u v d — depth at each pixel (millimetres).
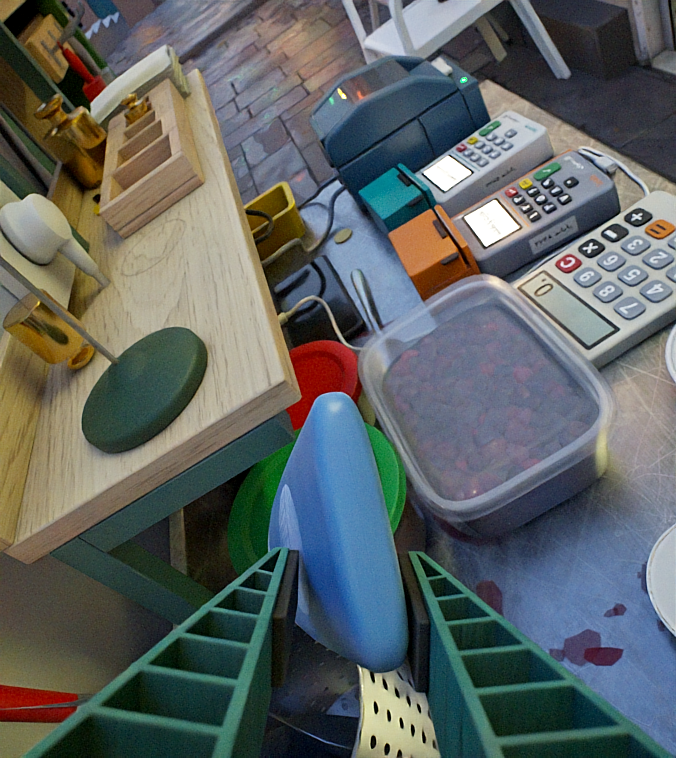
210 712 71
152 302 361
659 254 436
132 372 282
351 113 636
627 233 464
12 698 231
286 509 137
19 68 603
